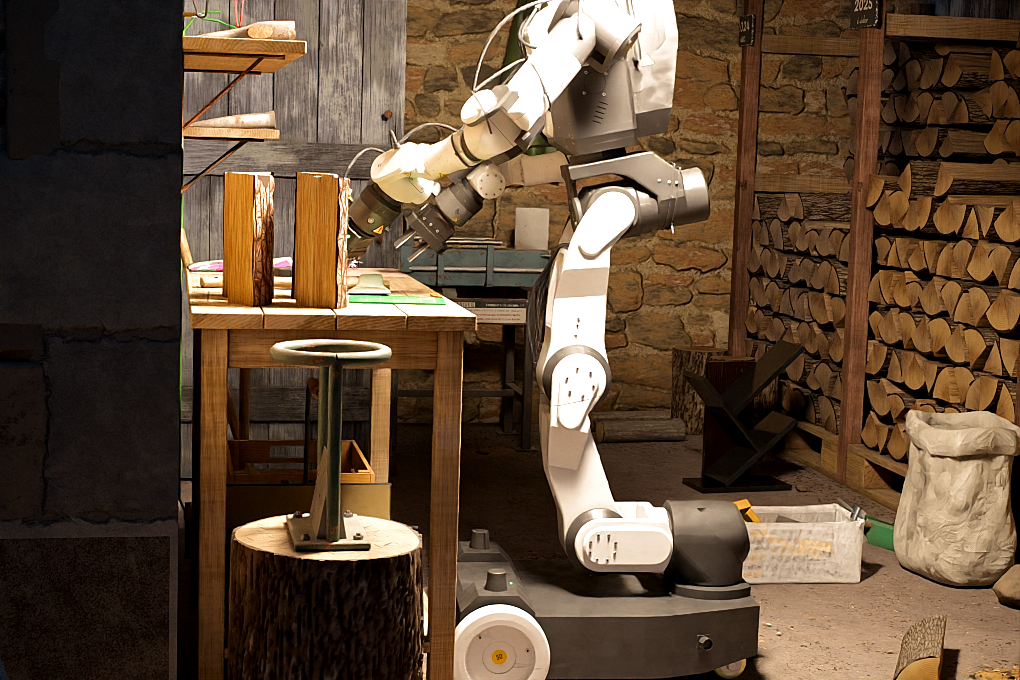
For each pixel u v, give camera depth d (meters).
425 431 6.421
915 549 4.414
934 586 4.347
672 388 6.605
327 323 2.916
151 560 2.487
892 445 5.339
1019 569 4.171
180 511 4.932
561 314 3.452
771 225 6.441
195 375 3.869
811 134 6.786
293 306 3.023
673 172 3.429
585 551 3.467
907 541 4.475
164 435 2.469
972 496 4.280
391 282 3.604
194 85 5.208
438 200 3.741
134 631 2.495
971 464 4.290
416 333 2.979
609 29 3.170
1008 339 4.613
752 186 6.680
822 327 6.006
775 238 6.393
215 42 2.880
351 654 2.597
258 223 2.984
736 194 6.713
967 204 4.949
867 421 5.535
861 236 5.541
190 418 5.307
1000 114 5.460
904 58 6.162
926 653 3.476
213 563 2.947
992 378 4.675
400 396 6.140
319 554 2.606
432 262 6.063
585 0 3.177
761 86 6.709
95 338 2.433
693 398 6.522
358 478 3.510
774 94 6.721
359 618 2.592
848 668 3.627
